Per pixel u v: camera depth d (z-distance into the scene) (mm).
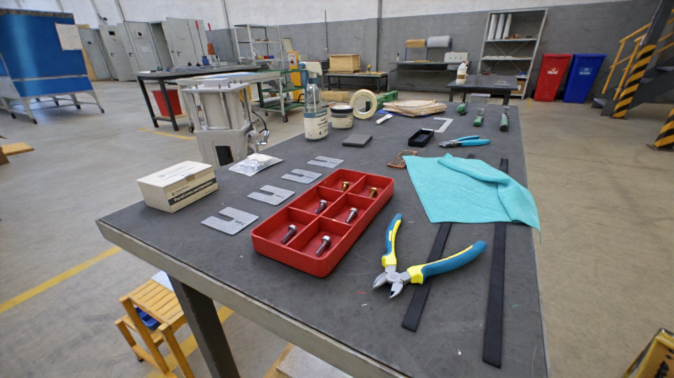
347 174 591
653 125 4190
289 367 893
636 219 1960
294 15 8641
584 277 1480
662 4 3910
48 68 4909
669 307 1303
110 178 2762
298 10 8510
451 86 2977
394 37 7540
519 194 503
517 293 328
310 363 902
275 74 4346
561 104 5792
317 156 761
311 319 301
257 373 1069
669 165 2813
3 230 1973
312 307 315
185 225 469
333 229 428
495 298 319
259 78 4079
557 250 1679
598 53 5796
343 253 385
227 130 2458
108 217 496
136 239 443
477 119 1039
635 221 1938
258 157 706
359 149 808
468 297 324
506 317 299
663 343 817
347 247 393
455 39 6893
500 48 6542
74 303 1384
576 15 5713
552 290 1406
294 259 359
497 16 6132
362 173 571
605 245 1713
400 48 7586
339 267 373
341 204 492
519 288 335
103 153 3458
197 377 1060
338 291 336
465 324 293
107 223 480
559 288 1416
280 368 880
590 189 2377
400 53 7640
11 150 3503
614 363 1079
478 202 519
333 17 8093
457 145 813
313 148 823
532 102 6052
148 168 2984
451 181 600
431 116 1178
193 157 3270
